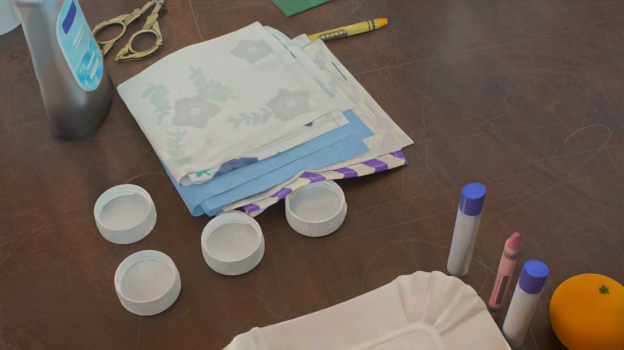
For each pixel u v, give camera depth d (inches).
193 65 24.67
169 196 22.61
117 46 26.85
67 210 22.48
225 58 24.92
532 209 21.67
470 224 18.67
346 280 20.56
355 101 24.19
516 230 21.26
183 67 24.66
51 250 21.62
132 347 19.63
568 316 17.88
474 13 27.00
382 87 24.94
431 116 24.06
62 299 20.61
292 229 21.67
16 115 25.01
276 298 20.33
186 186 22.01
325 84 24.41
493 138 23.37
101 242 21.71
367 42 26.31
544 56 25.49
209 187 21.81
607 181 22.14
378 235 21.40
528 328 19.39
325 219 21.53
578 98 24.23
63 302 20.55
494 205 21.82
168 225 21.97
